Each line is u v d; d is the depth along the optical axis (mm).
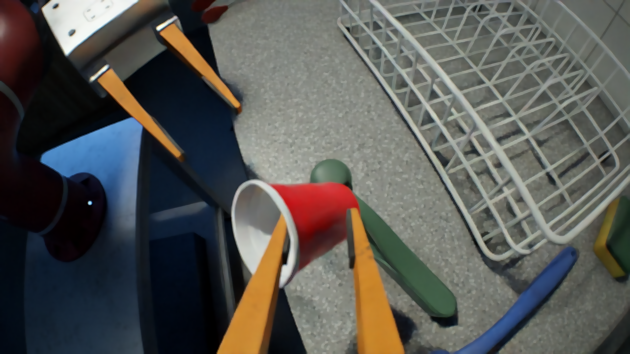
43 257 475
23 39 264
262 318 78
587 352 197
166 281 859
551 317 227
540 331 223
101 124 1634
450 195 301
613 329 195
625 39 242
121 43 157
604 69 310
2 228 1369
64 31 136
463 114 319
